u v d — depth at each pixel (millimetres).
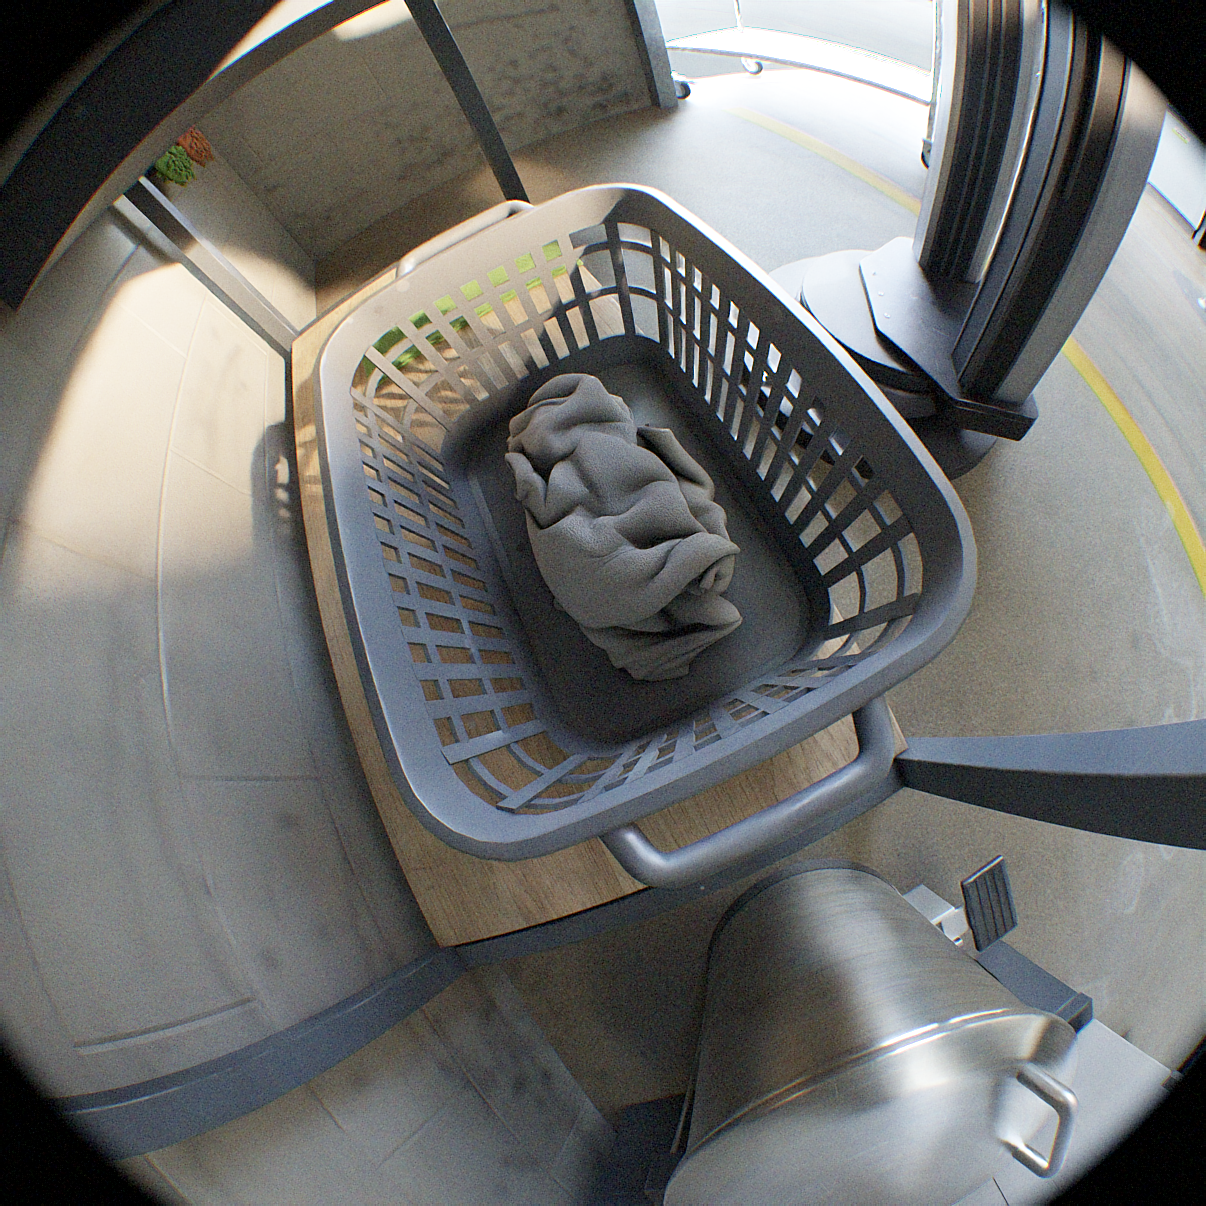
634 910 411
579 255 416
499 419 562
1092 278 226
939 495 224
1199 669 389
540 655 485
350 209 1100
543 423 418
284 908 332
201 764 335
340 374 386
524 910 429
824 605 406
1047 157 149
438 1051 360
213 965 219
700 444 507
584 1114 443
